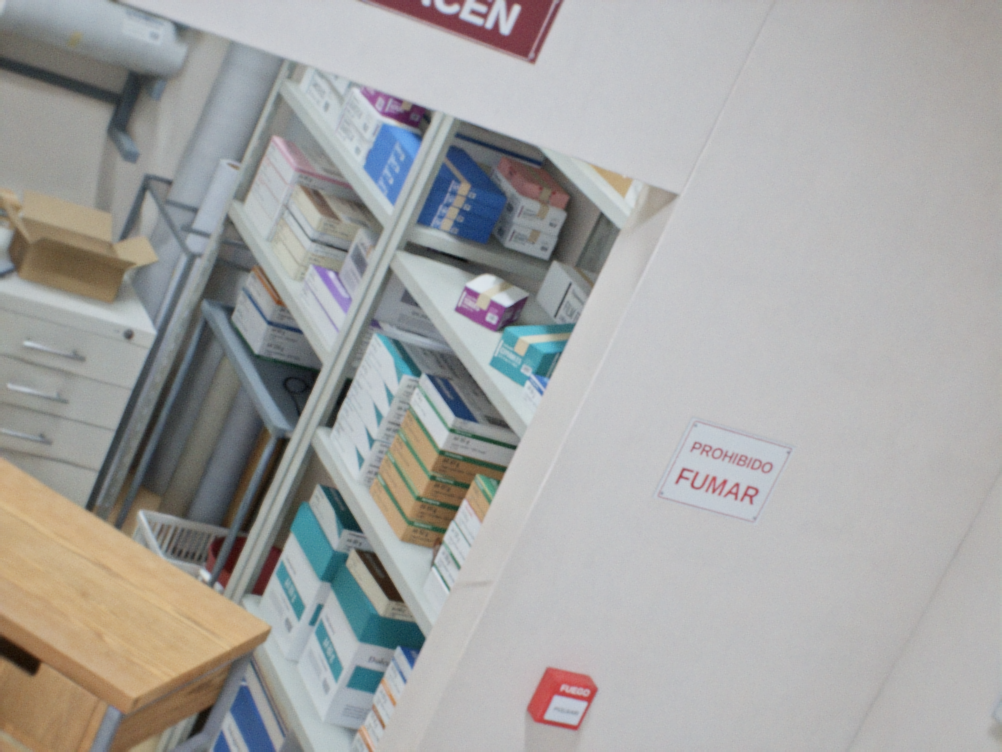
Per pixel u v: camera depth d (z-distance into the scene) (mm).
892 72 3521
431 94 3255
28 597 3895
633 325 3560
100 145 6488
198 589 4212
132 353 6024
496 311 4843
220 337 5852
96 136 6471
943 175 3645
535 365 4582
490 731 3826
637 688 3900
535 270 5296
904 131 3579
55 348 5936
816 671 4033
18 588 3908
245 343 5903
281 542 6449
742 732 4035
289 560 5254
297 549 5232
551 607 3753
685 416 3676
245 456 6501
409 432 4914
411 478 4854
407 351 5097
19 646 4060
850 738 4138
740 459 3753
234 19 3097
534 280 5558
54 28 6057
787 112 3485
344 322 5204
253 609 5316
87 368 5995
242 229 5882
